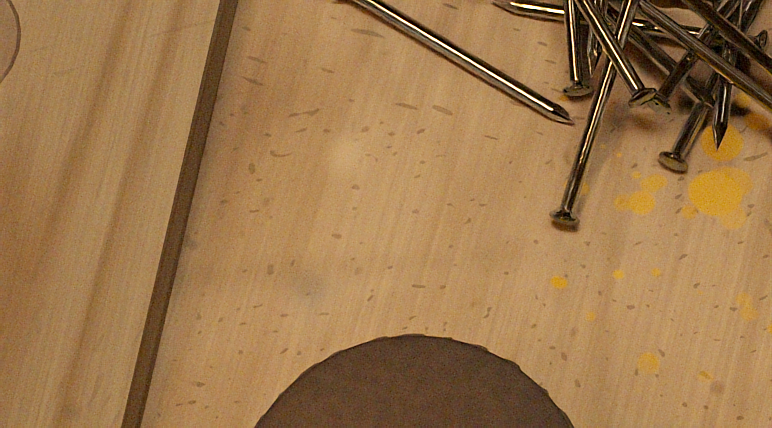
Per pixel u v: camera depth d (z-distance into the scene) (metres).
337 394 0.517
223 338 0.603
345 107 0.620
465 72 0.620
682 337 0.592
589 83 0.616
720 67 0.593
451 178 0.611
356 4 0.629
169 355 0.602
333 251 0.607
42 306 0.590
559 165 0.609
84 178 0.599
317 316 0.602
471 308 0.599
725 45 0.601
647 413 0.587
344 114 0.619
